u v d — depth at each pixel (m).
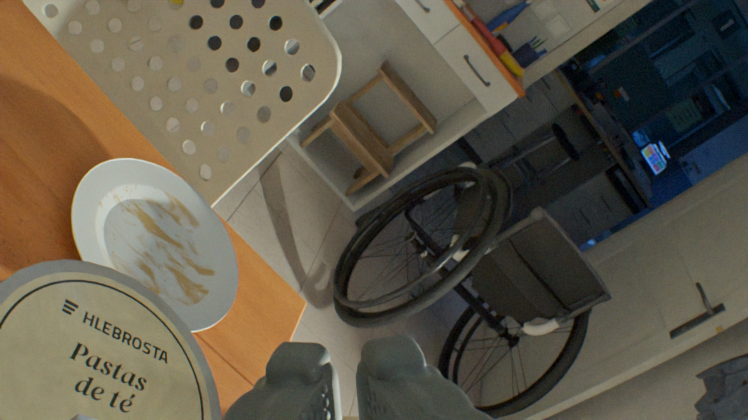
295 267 2.004
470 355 2.649
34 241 0.453
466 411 0.136
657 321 2.084
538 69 2.423
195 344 0.434
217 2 2.220
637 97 4.363
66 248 0.477
